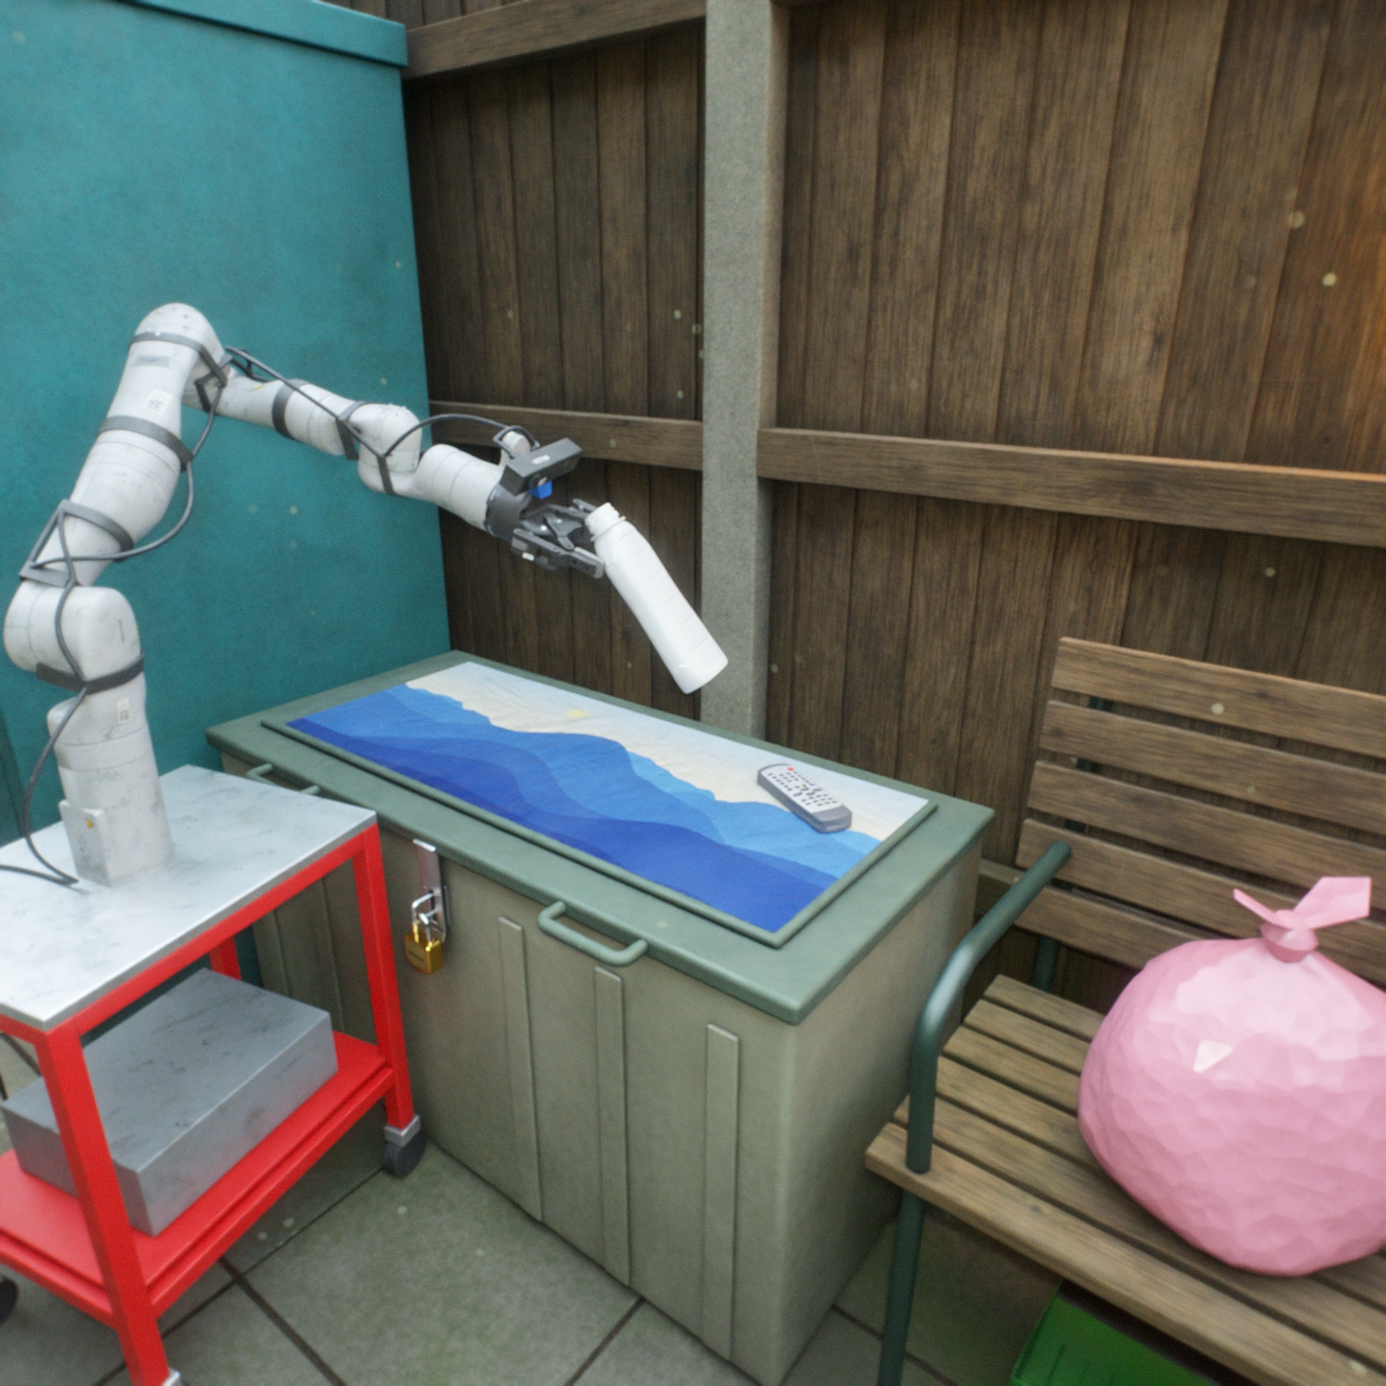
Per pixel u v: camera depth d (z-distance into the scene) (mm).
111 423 1124
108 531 1081
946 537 1355
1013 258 1199
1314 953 841
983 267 1224
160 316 1208
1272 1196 814
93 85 1285
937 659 1415
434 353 1880
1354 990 827
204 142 1407
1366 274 998
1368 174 976
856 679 1510
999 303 1223
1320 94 984
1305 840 1008
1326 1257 821
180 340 1192
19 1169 1198
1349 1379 769
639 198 1499
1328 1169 800
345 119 1566
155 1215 1104
